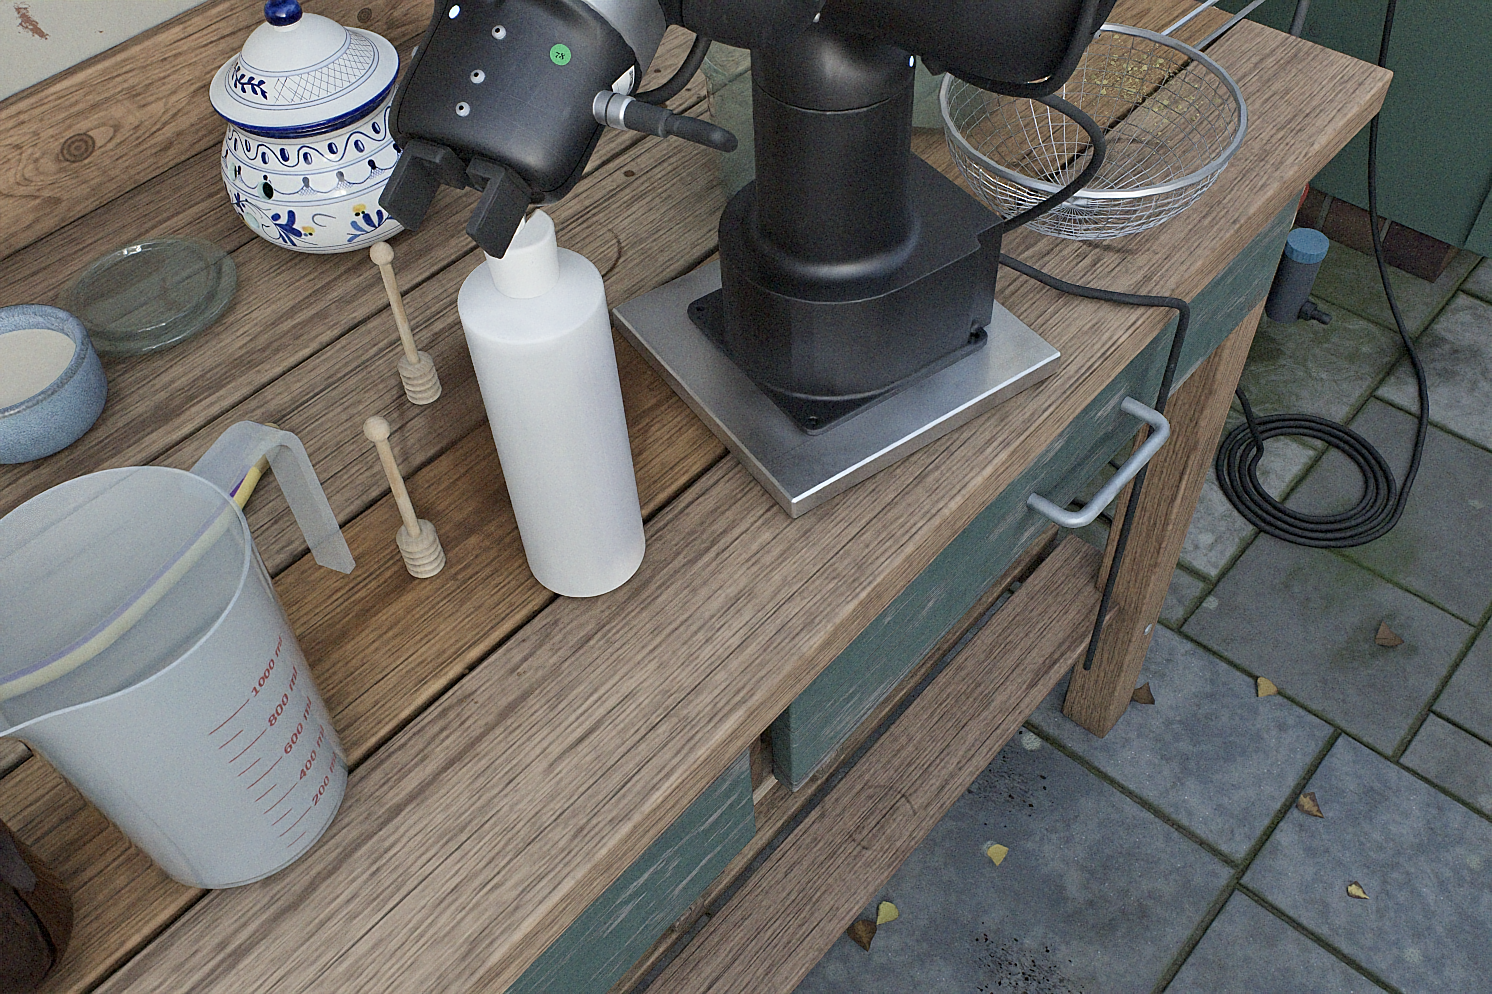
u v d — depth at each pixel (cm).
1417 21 186.1
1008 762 158.6
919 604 77.3
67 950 56.7
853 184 64.9
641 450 74.1
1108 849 151.0
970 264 70.5
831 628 66.0
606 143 93.1
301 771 55.7
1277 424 190.5
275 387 78.5
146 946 56.7
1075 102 93.8
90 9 85.4
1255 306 102.5
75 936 57.1
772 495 71.1
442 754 62.1
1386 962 141.3
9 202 85.6
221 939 56.7
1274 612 170.8
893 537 69.3
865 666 75.6
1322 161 92.1
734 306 72.1
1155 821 153.0
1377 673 164.2
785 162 64.8
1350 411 193.1
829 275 68.7
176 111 91.2
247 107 78.7
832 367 71.2
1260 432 190.2
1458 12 181.7
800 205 66.2
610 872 60.2
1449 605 170.4
